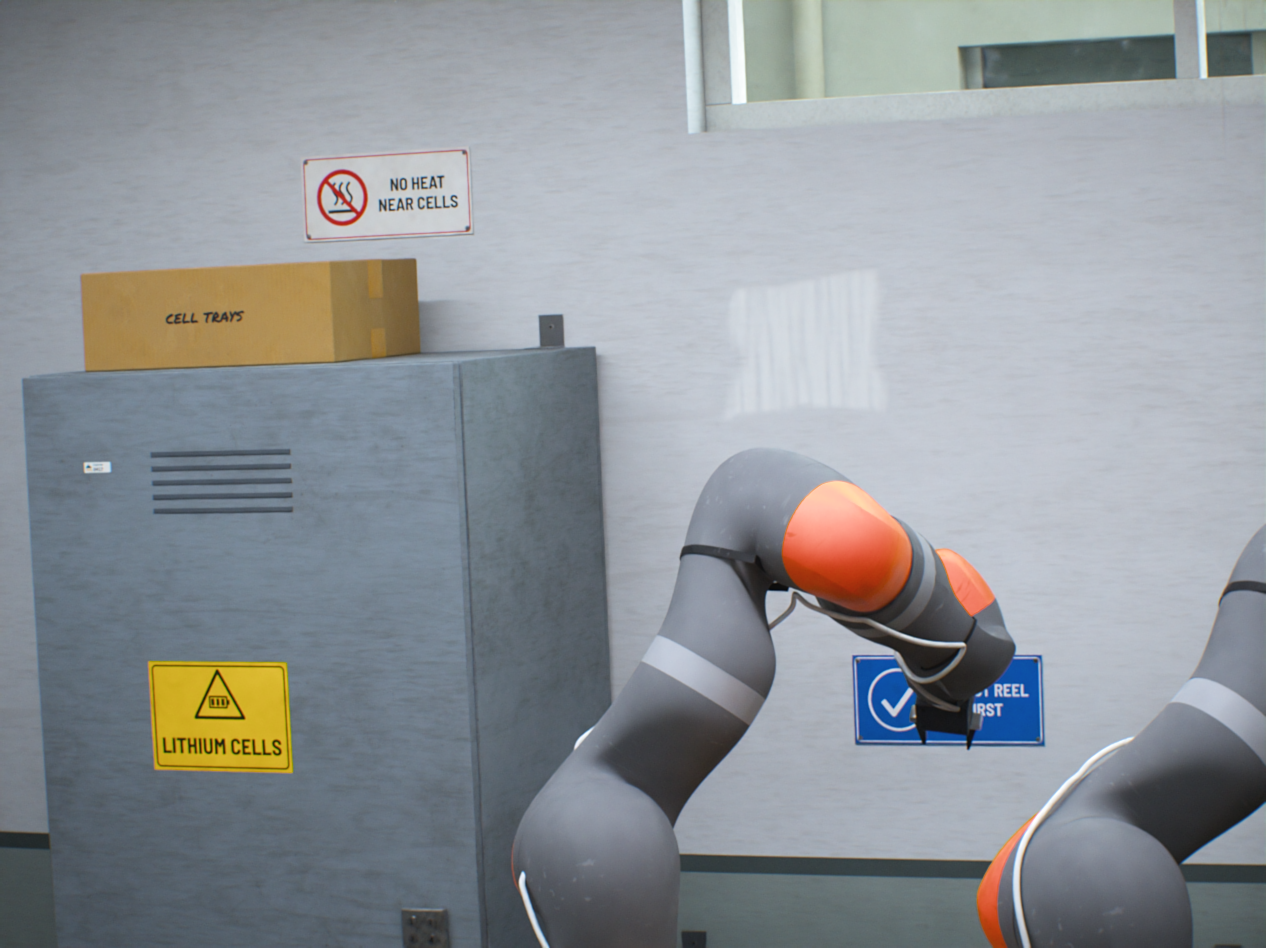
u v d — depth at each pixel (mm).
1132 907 2920
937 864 4223
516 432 4061
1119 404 4091
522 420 4080
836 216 4207
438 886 3945
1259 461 4031
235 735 4030
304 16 4460
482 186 4382
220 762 4041
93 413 4070
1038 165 4105
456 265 4405
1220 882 4088
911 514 4201
